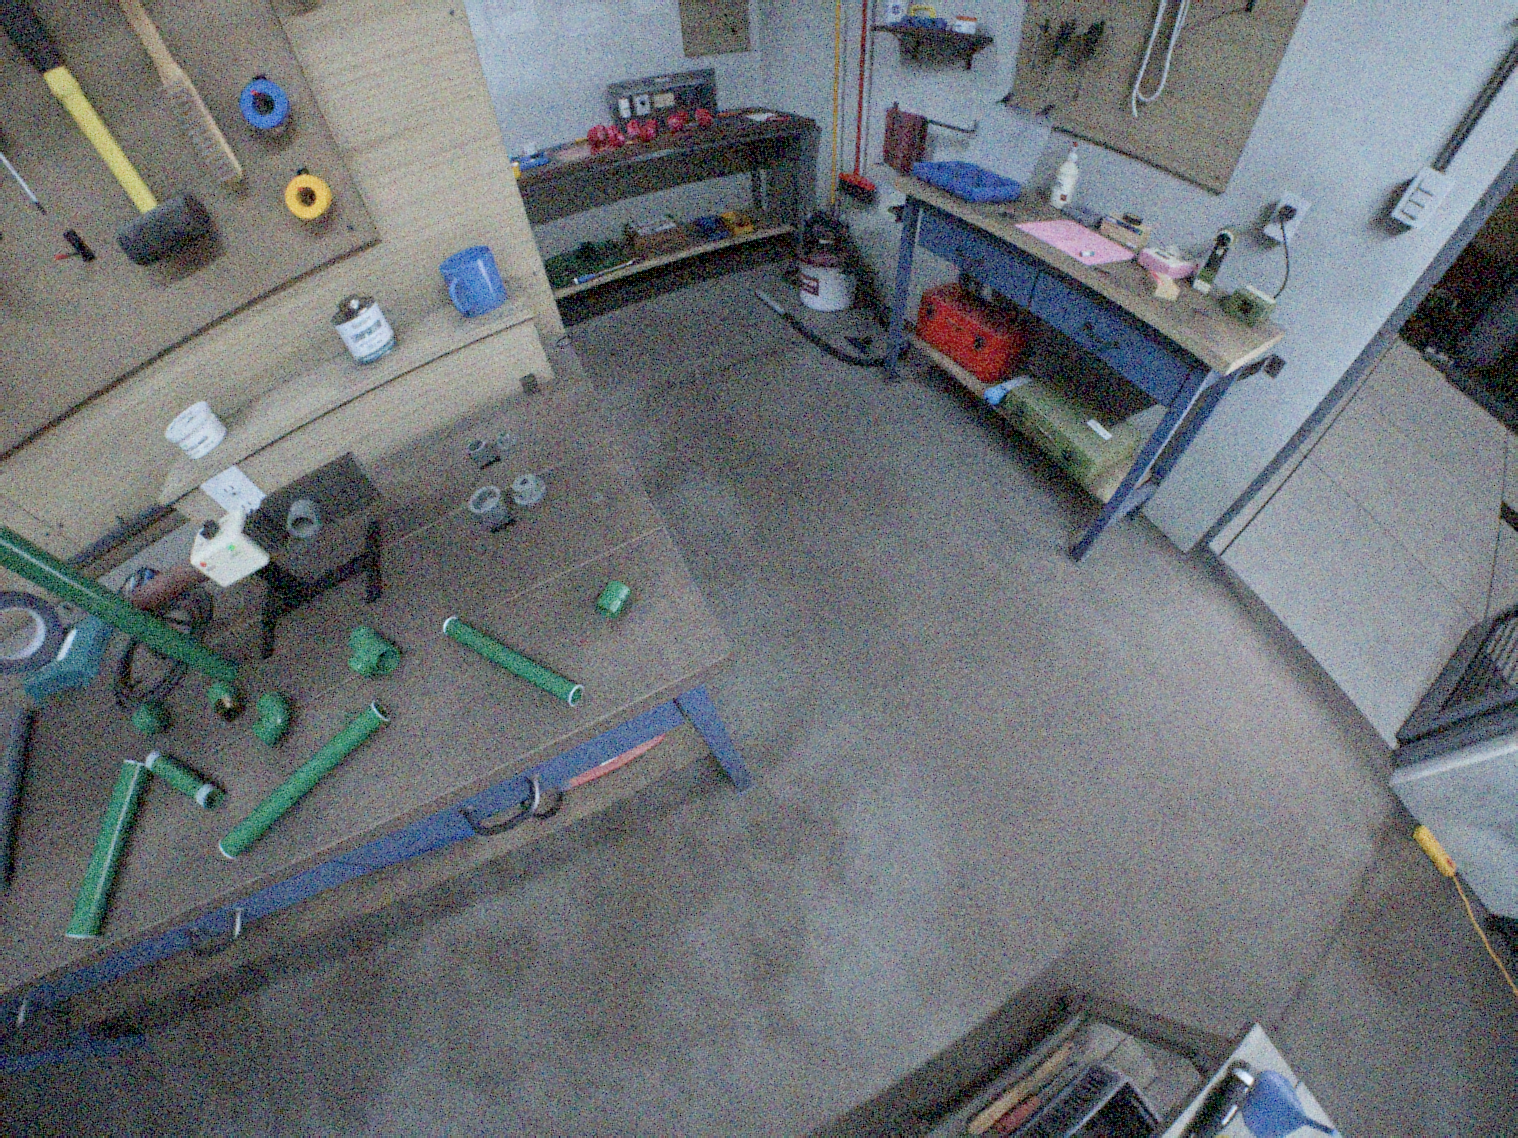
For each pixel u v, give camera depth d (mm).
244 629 488
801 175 2357
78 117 227
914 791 1179
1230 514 1403
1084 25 955
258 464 541
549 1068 797
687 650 477
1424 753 933
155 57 242
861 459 1833
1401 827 924
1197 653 1337
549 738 426
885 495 1732
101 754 372
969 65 1340
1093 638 1393
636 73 2033
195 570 387
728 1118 752
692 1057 831
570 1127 722
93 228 308
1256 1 610
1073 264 1062
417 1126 679
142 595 362
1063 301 1173
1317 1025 697
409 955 914
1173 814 1075
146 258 341
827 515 1687
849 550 1604
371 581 525
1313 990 747
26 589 464
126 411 458
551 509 584
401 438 661
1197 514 1450
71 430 414
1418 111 493
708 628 490
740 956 966
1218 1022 759
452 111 491
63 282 314
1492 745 734
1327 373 906
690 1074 808
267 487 570
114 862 295
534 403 708
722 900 1041
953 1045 826
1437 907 772
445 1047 797
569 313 2583
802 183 2397
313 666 462
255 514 416
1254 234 919
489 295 622
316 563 548
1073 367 1680
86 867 294
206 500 517
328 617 500
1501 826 694
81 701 411
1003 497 1719
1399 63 477
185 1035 684
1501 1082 483
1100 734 1225
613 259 2500
